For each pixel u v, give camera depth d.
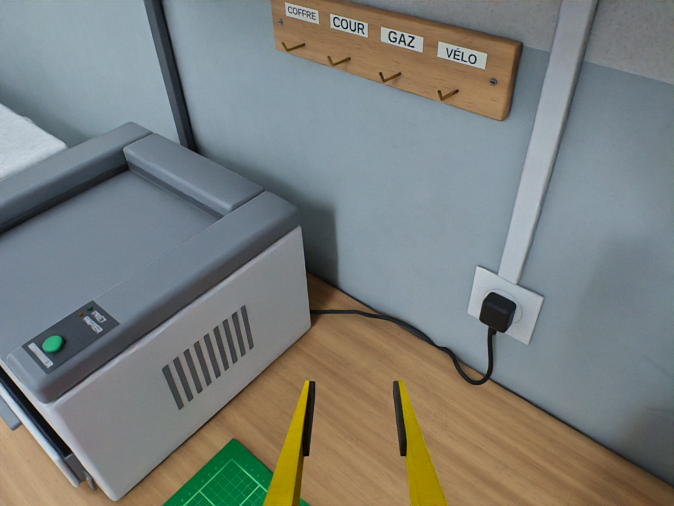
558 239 0.540
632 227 0.481
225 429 0.683
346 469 0.638
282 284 0.682
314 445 0.662
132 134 0.782
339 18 0.550
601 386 0.608
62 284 0.603
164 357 0.567
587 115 0.454
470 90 0.495
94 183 0.767
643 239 0.480
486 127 0.526
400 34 0.512
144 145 0.757
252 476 0.633
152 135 0.778
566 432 0.665
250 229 0.609
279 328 0.722
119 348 0.512
